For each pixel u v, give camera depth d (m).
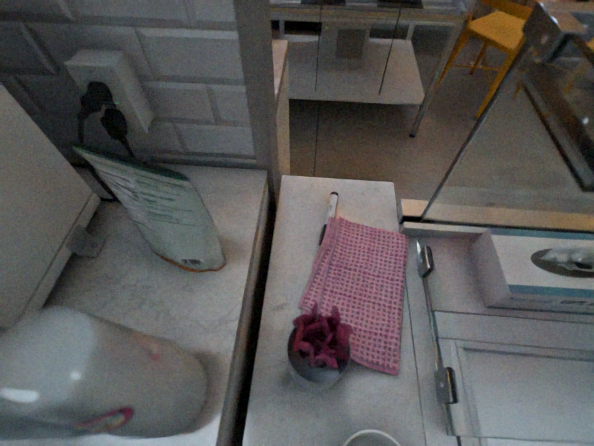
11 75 0.487
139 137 0.573
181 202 0.358
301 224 0.638
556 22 0.280
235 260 0.498
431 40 2.713
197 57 0.436
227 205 0.560
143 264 0.494
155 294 0.466
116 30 0.415
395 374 0.474
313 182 0.702
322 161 1.883
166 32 0.411
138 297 0.463
